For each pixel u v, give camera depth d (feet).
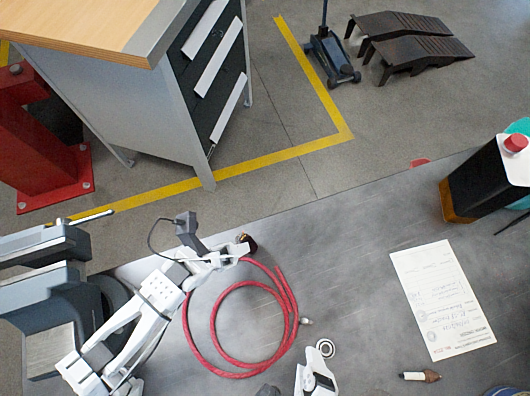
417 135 5.897
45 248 1.405
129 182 5.590
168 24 2.418
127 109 3.666
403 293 1.842
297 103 6.316
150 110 3.514
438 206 2.086
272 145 5.869
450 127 5.967
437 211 2.070
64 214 5.340
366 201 2.116
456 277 1.871
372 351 1.709
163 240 5.087
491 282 1.854
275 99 6.378
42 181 5.174
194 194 5.448
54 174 5.122
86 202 5.432
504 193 1.550
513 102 6.224
